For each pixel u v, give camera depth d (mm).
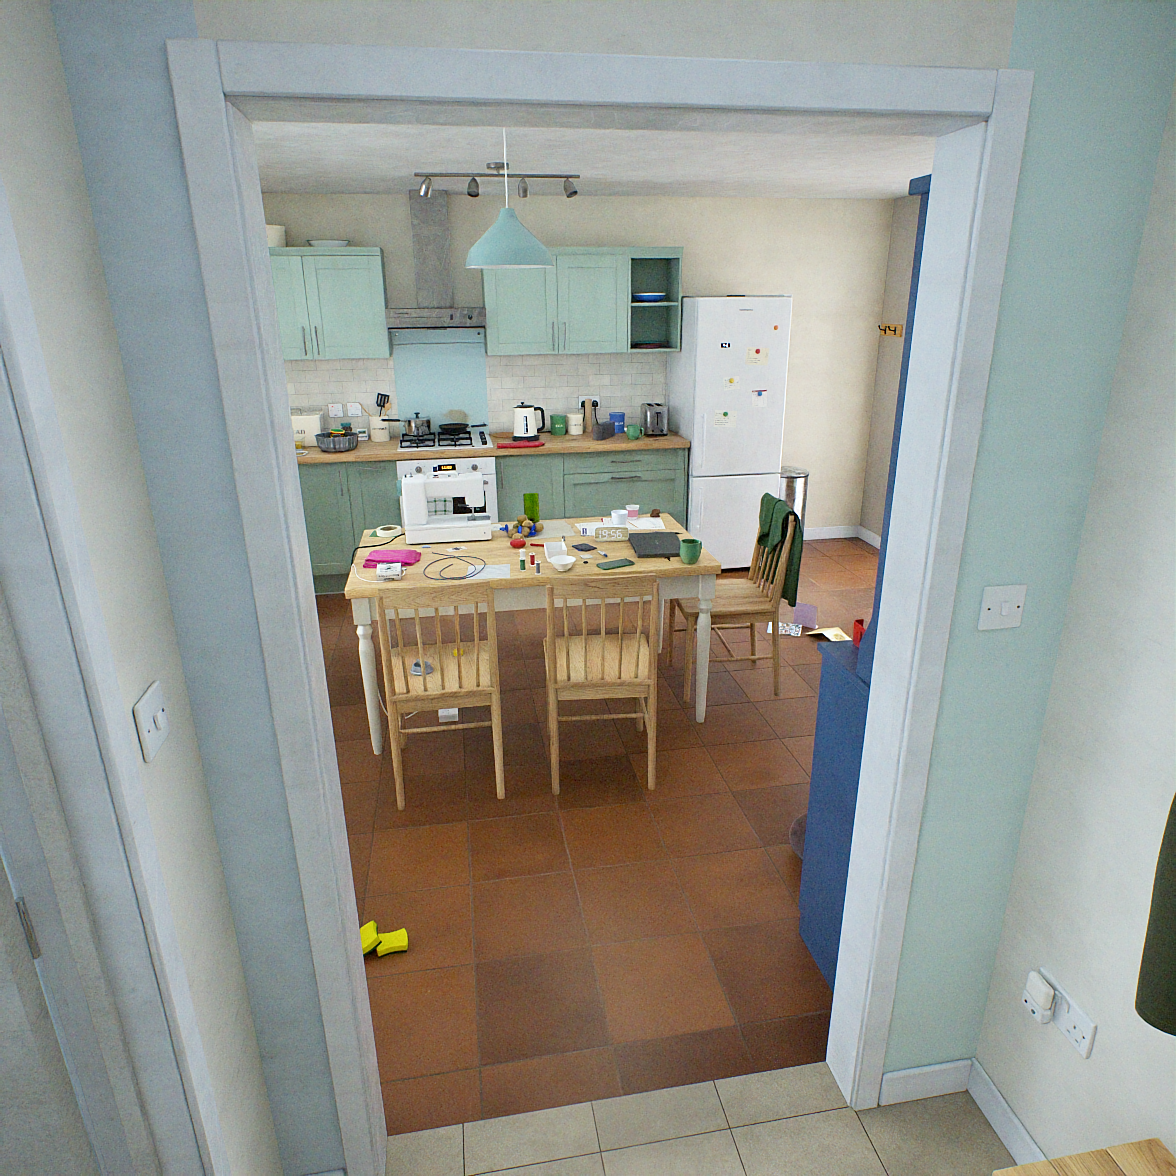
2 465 827
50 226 923
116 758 966
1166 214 1247
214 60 995
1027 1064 1707
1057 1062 1616
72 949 1012
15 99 864
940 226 1309
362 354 4904
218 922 1343
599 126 1196
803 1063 1978
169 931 1093
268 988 1483
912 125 1214
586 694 2972
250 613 1246
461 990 2197
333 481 4888
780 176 4380
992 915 1745
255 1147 1462
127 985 1058
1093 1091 1524
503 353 5044
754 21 1096
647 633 4509
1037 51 1172
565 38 1065
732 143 3413
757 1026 2079
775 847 2752
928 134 1284
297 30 1012
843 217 5451
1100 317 1327
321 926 1441
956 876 1688
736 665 4107
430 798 3042
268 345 1147
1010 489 1405
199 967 1240
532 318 5012
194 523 1188
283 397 1226
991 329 1285
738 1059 1990
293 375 5176
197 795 1283
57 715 923
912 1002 1792
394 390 5313
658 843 2778
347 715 3656
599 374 5508
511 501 5119
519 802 3012
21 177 866
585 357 5455
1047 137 1215
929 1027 1829
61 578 880
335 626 4655
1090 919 1502
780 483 5671
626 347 5162
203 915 1273
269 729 1315
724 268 5427
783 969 2254
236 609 1241
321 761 1348
